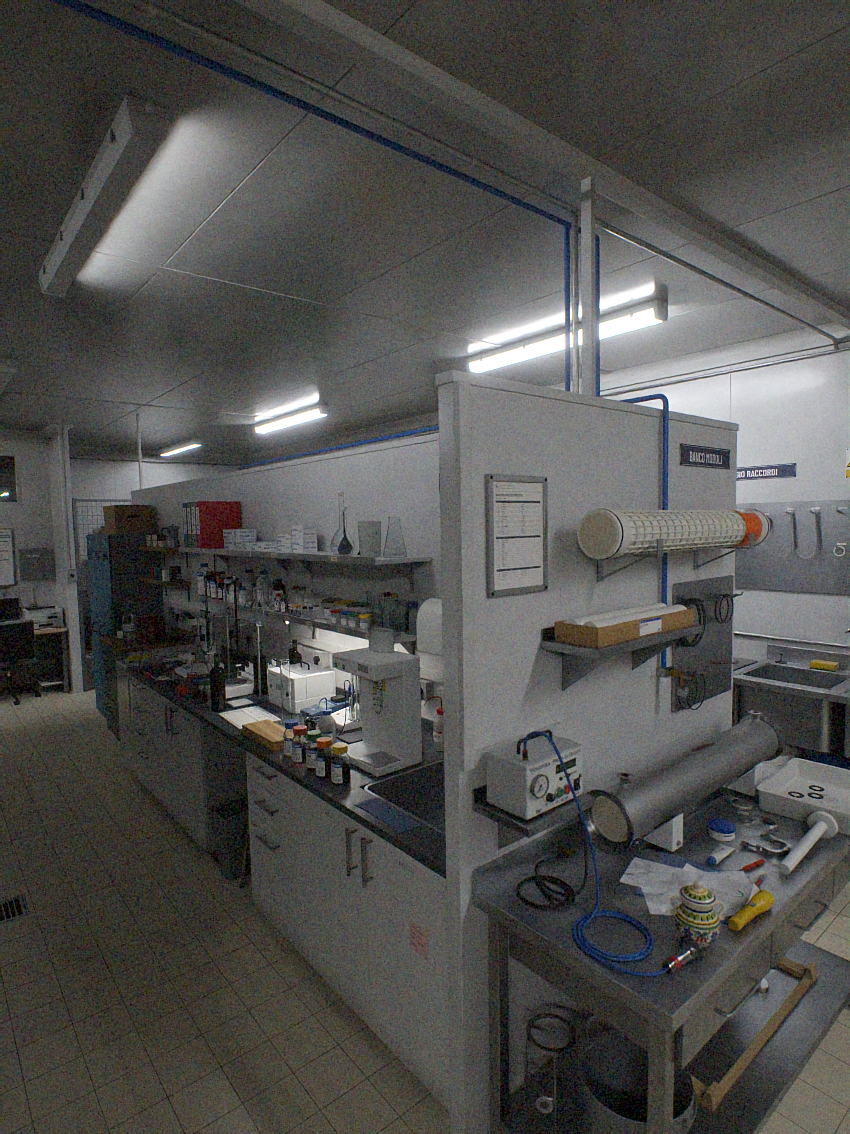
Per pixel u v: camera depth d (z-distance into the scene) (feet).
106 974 8.447
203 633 14.661
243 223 7.765
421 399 19.212
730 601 8.371
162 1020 7.637
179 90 5.341
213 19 4.587
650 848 6.195
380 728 8.310
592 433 6.357
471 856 5.523
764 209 7.627
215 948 8.955
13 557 23.543
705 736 8.208
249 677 12.665
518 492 5.653
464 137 6.103
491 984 5.560
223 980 8.313
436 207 7.472
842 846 6.136
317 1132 6.174
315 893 7.869
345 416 21.982
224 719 10.104
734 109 5.725
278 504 12.657
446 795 5.527
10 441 23.357
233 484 14.335
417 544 9.273
